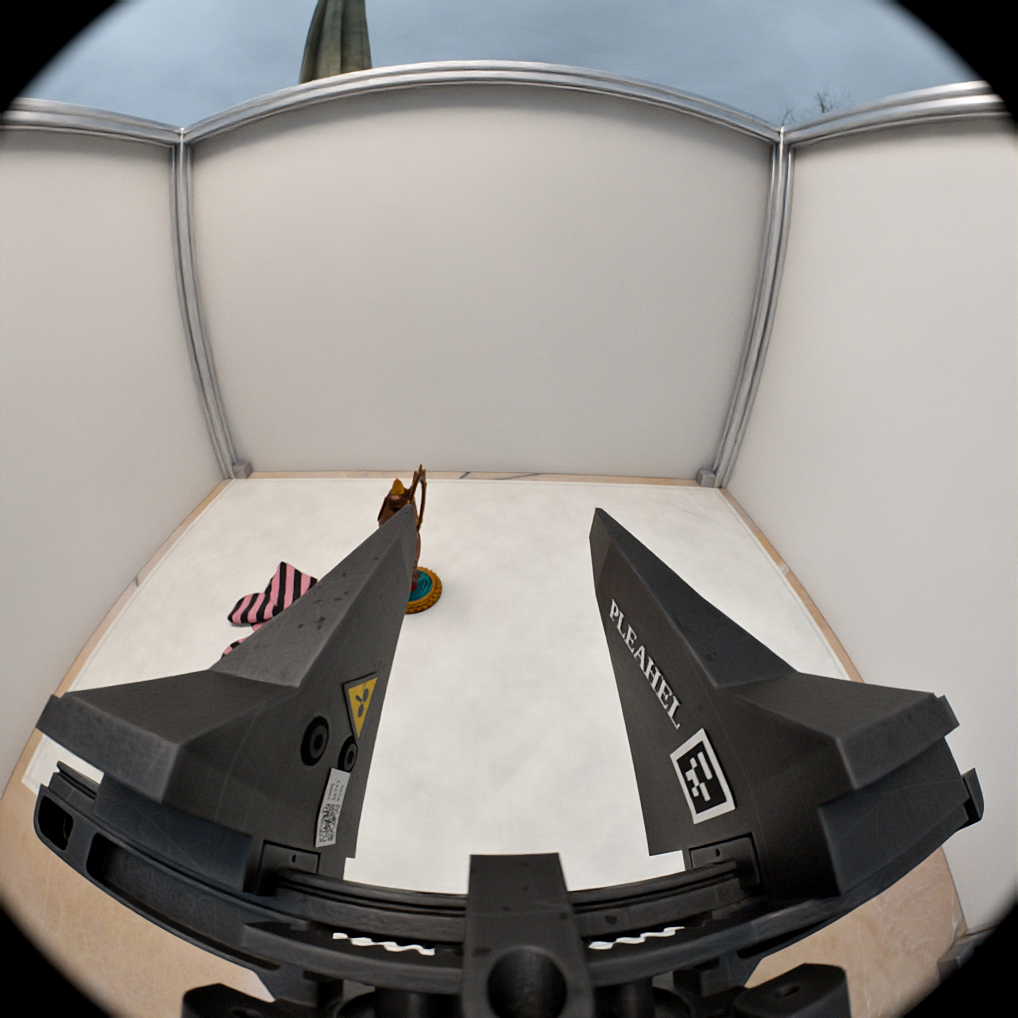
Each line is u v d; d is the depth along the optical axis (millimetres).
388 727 301
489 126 365
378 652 73
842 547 382
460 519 566
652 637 65
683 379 589
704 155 372
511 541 528
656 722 62
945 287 182
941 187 134
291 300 497
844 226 294
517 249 476
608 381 595
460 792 258
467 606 429
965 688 172
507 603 435
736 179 388
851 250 297
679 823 51
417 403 611
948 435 218
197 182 350
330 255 463
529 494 630
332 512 568
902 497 286
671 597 64
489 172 408
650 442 658
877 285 274
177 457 505
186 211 367
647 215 439
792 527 487
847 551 373
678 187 409
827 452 410
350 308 515
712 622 58
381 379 585
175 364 468
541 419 633
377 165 390
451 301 519
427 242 465
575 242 469
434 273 493
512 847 221
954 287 171
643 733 67
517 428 641
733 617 415
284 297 492
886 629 294
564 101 340
